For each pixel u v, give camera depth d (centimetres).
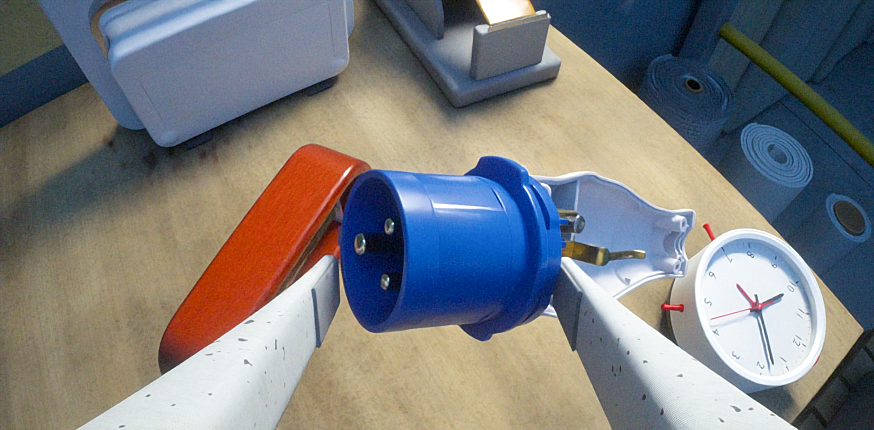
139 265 32.8
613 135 39.2
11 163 38.7
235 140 39.2
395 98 41.5
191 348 23.1
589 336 10.9
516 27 36.4
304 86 41.1
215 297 24.5
